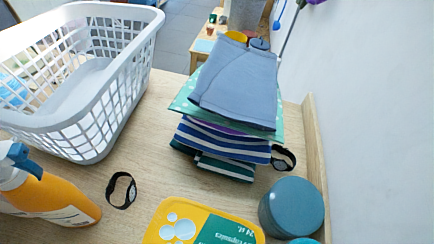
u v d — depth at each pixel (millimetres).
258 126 359
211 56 430
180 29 2754
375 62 330
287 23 1151
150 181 426
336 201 359
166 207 280
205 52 1408
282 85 1002
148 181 426
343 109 417
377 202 259
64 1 2852
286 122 590
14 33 363
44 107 466
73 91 555
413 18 264
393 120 266
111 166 433
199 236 260
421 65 237
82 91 560
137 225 364
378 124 297
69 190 257
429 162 203
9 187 187
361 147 328
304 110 608
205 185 438
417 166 214
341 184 360
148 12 492
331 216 359
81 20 2036
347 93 412
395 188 236
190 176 447
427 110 218
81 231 336
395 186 236
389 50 298
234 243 259
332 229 342
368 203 275
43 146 372
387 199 243
